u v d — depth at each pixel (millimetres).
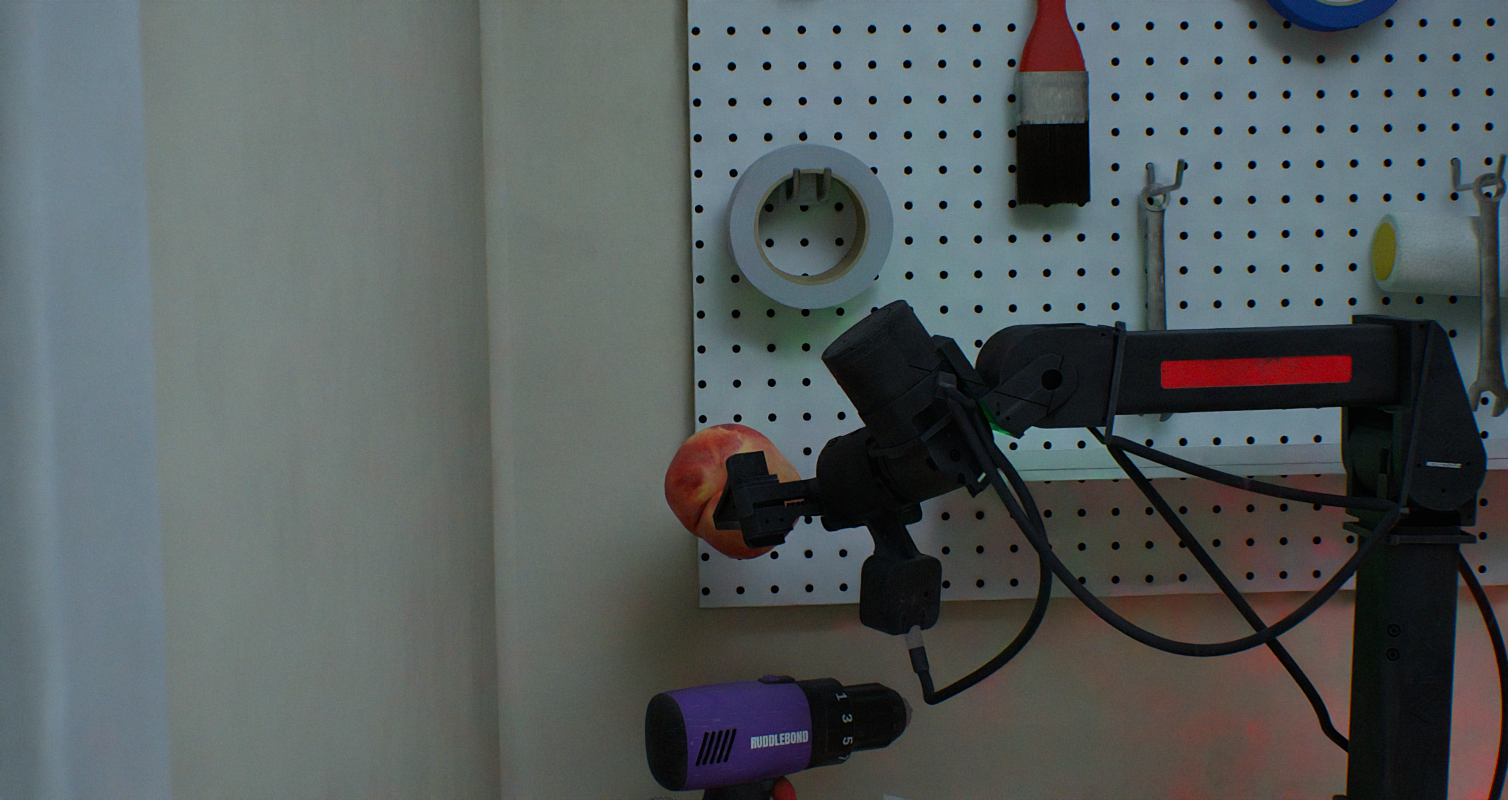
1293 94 1566
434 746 928
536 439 1572
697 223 1545
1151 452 1281
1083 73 1527
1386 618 1333
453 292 1141
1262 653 1623
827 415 1564
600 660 1590
